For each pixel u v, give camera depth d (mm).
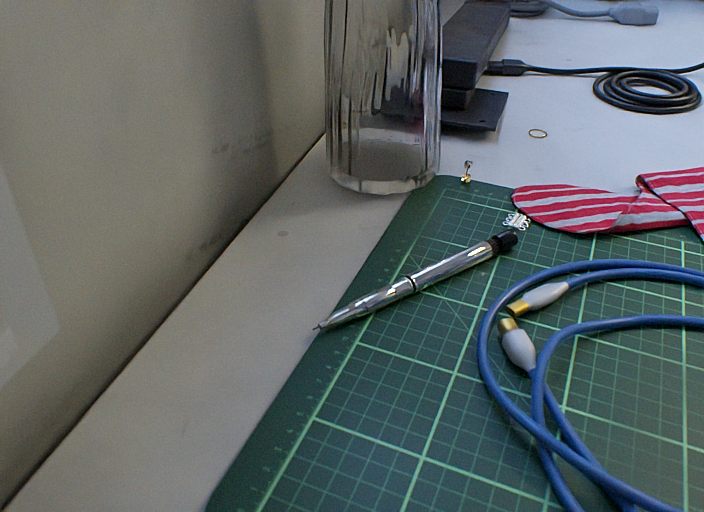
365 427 269
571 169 458
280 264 363
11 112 225
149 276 333
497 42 630
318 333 314
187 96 331
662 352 307
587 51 663
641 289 346
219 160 380
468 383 289
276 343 312
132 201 305
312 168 453
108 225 291
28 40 225
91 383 304
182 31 315
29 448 272
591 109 544
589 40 692
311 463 254
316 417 273
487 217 401
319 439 263
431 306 332
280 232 388
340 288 346
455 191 426
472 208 409
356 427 269
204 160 362
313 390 285
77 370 292
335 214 406
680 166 465
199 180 362
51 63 238
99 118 270
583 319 325
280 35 424
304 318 327
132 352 333
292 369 298
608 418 275
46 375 272
